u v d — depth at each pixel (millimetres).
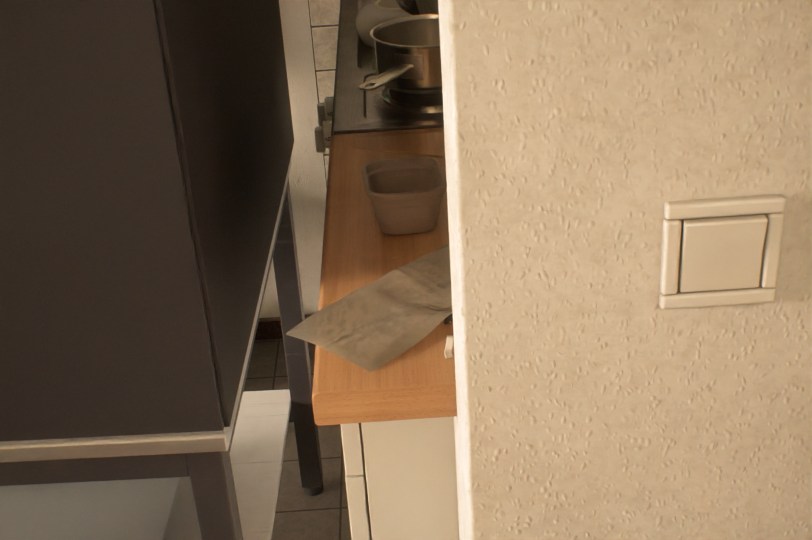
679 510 894
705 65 725
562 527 898
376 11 1898
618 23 710
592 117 739
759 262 782
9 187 1088
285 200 1976
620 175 759
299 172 2634
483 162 751
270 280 2763
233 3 1404
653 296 803
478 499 882
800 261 794
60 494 1622
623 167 756
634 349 823
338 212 1325
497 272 790
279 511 2242
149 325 1160
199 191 1132
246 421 2118
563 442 860
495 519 892
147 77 1037
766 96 736
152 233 1111
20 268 1128
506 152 748
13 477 1270
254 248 1465
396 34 1712
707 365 831
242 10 1472
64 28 1015
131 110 1052
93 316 1154
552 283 795
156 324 1159
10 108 1050
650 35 715
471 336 813
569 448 862
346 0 2175
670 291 790
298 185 2649
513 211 768
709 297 793
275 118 1741
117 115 1054
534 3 703
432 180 1304
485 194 762
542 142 746
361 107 1629
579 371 830
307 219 2690
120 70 1034
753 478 882
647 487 882
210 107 1215
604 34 713
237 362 1296
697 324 815
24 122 1057
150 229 1109
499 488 878
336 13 2464
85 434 1223
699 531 905
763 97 736
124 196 1092
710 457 871
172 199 1094
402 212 1238
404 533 1157
